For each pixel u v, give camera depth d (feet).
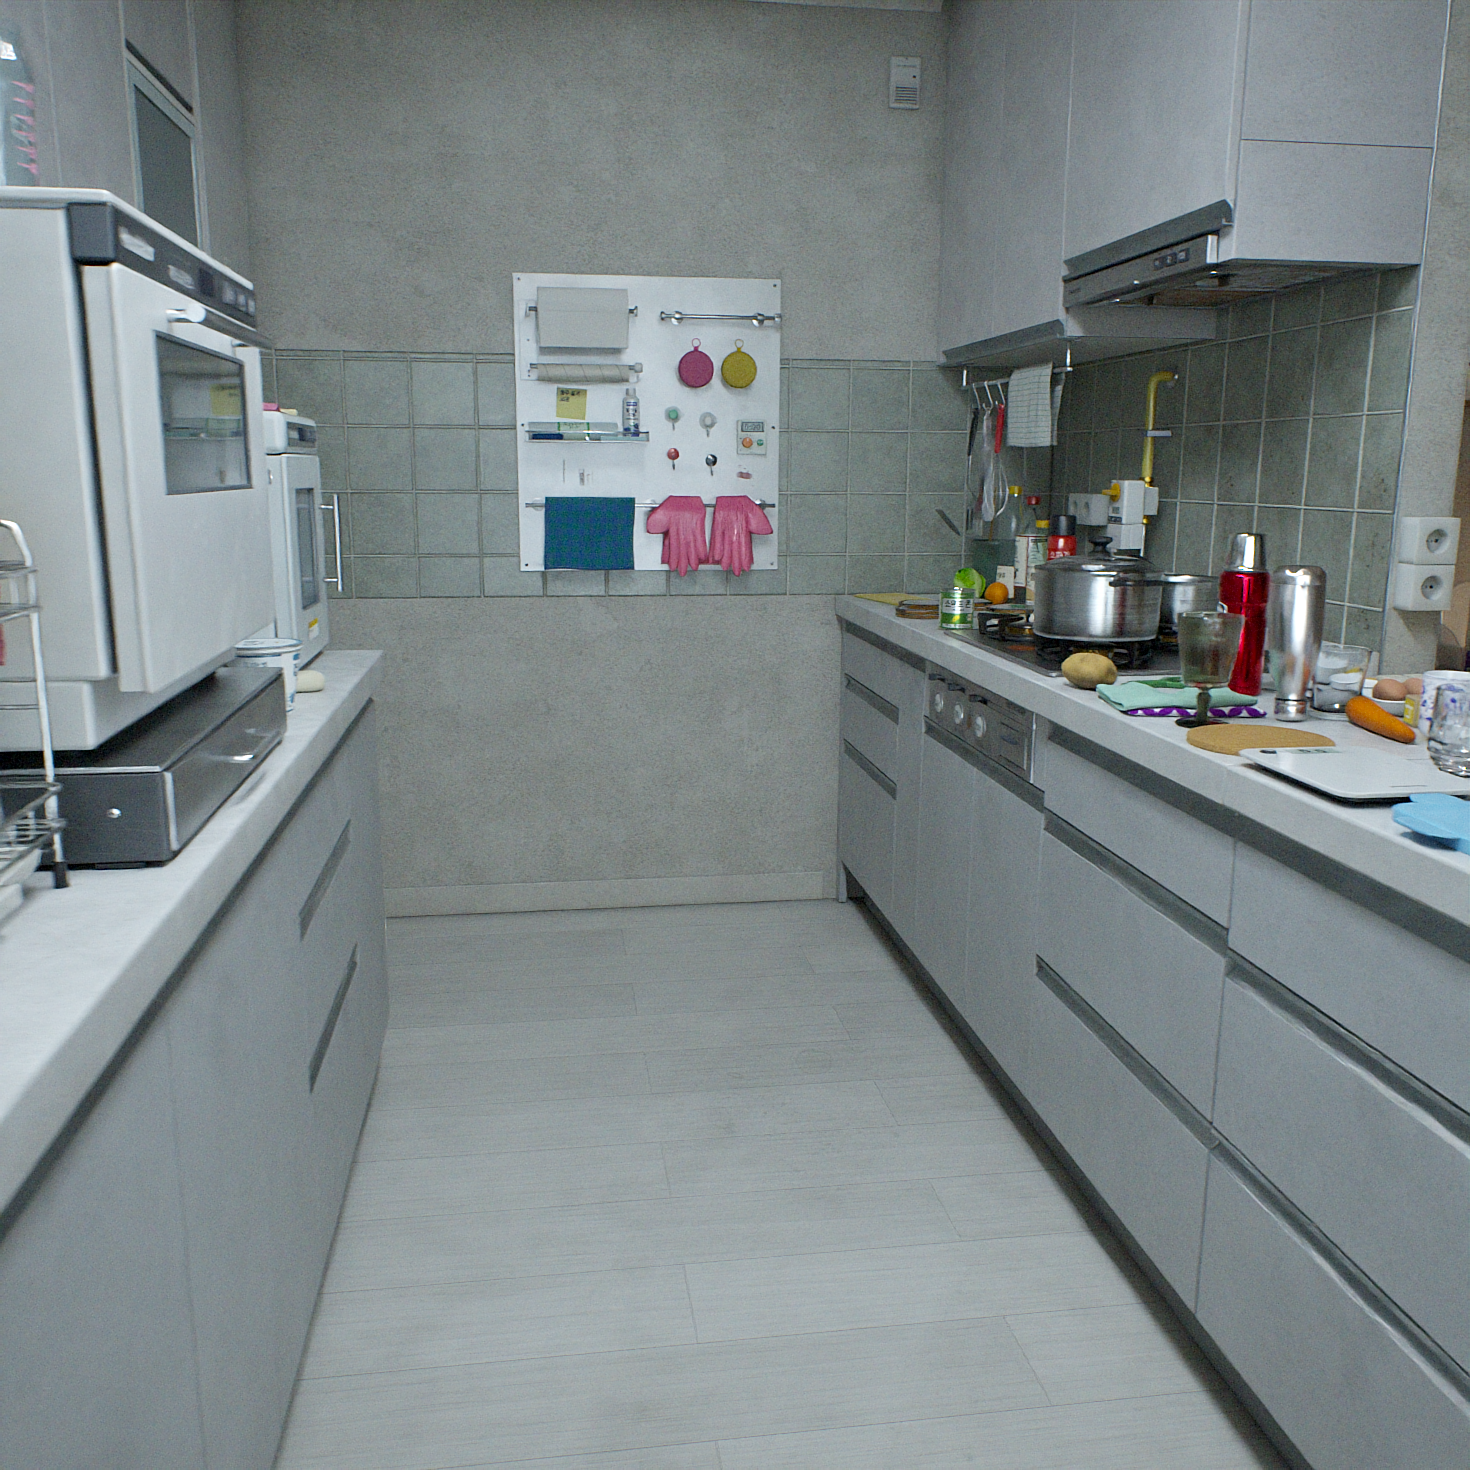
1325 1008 4.614
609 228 10.895
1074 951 6.798
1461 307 6.955
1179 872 5.652
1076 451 11.331
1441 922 4.075
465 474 11.120
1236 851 5.182
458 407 11.004
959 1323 6.230
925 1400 5.714
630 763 11.829
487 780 11.670
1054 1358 5.989
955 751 8.719
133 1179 3.249
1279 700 5.983
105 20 6.981
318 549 7.734
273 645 5.855
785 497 11.555
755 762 11.998
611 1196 7.294
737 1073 8.781
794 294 11.219
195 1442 3.745
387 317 10.781
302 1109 5.481
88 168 6.653
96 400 3.498
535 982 10.305
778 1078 8.713
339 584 7.856
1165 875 5.780
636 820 11.943
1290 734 5.540
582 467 11.220
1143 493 9.603
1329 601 7.750
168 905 3.418
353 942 7.042
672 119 10.797
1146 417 9.619
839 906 12.128
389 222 10.640
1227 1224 5.322
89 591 3.585
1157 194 7.378
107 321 3.464
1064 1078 6.972
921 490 11.720
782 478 11.518
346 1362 5.934
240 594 4.765
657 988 10.201
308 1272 5.525
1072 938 6.820
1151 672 7.296
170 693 4.427
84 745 3.665
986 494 10.726
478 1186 7.388
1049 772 7.075
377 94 10.440
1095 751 6.581
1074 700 6.557
